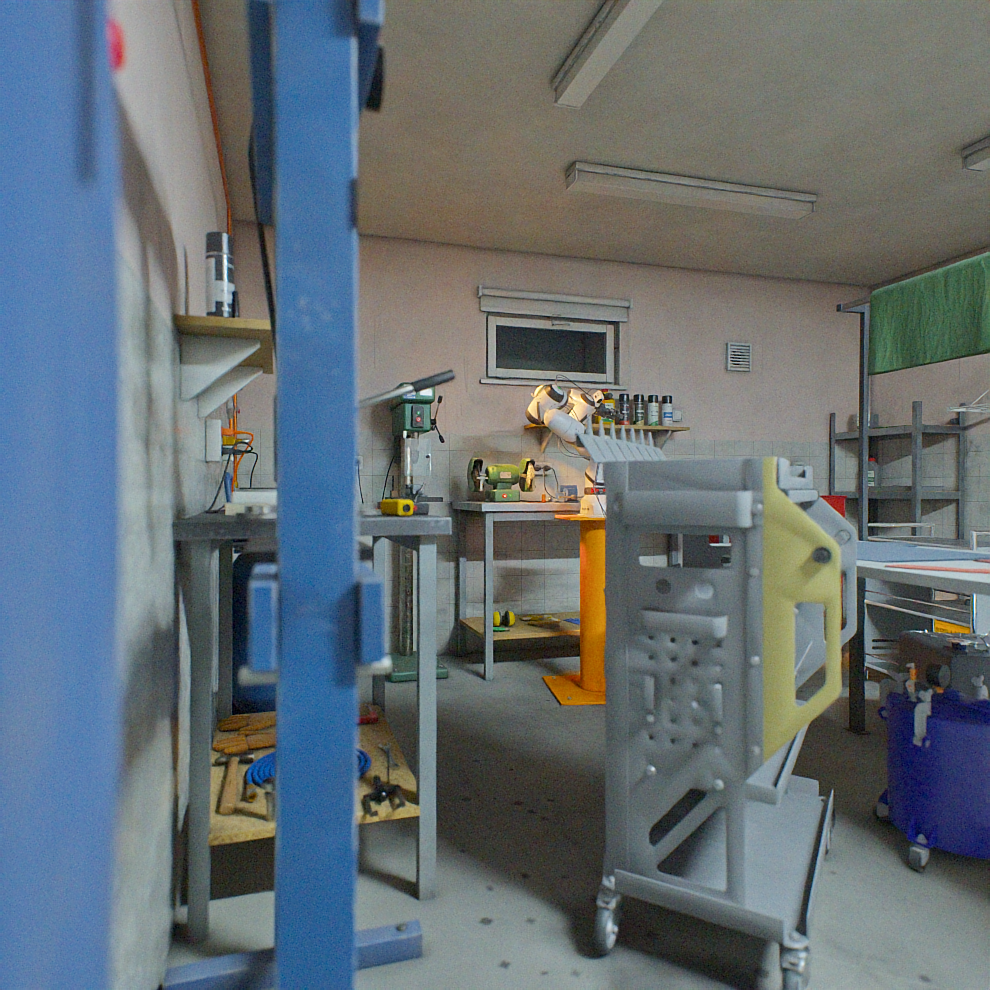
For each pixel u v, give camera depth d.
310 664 0.808
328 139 0.810
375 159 3.043
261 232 1.406
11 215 0.246
